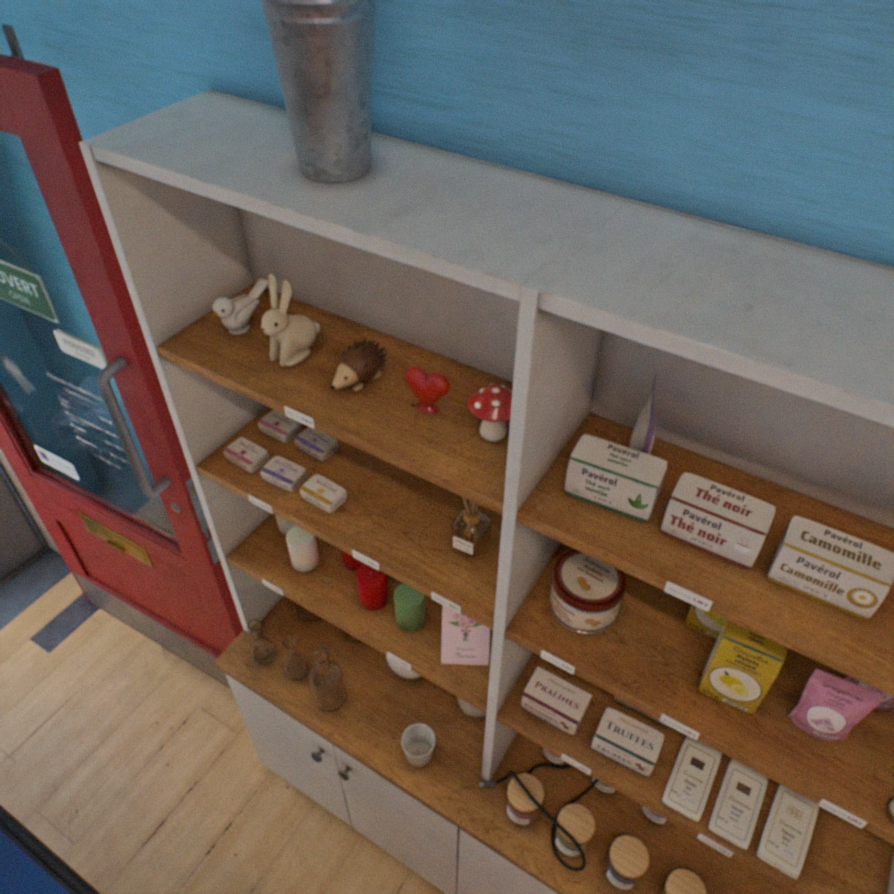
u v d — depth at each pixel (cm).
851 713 112.4
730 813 140.1
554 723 152.0
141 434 182.1
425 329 137.2
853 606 96.9
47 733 262.1
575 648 130.3
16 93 126.4
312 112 97.2
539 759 182.4
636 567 103.8
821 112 83.7
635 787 144.4
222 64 127.0
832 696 112.5
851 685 109.9
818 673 111.6
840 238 90.4
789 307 82.5
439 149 113.3
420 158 110.9
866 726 120.4
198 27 125.0
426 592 140.2
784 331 79.2
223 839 237.4
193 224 137.0
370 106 101.4
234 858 233.4
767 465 114.4
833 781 114.0
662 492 113.8
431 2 100.5
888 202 85.4
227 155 111.2
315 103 96.1
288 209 98.9
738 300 83.5
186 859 233.1
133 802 245.4
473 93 105.1
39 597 303.2
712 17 83.9
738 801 141.7
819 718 115.4
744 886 162.5
